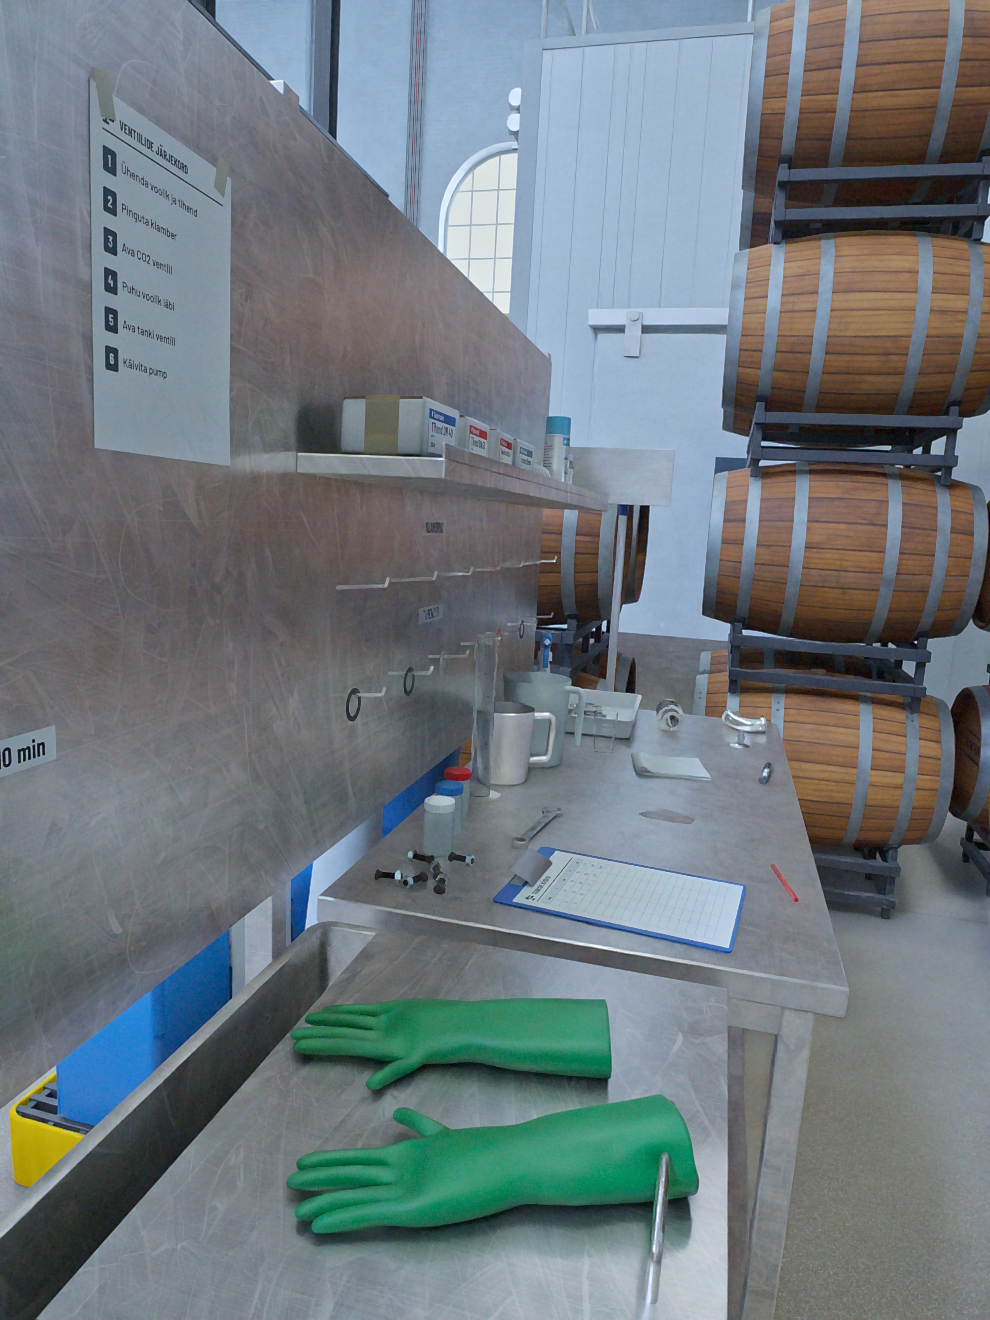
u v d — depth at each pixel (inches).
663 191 209.87
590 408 222.22
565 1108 30.21
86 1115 68.02
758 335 118.13
